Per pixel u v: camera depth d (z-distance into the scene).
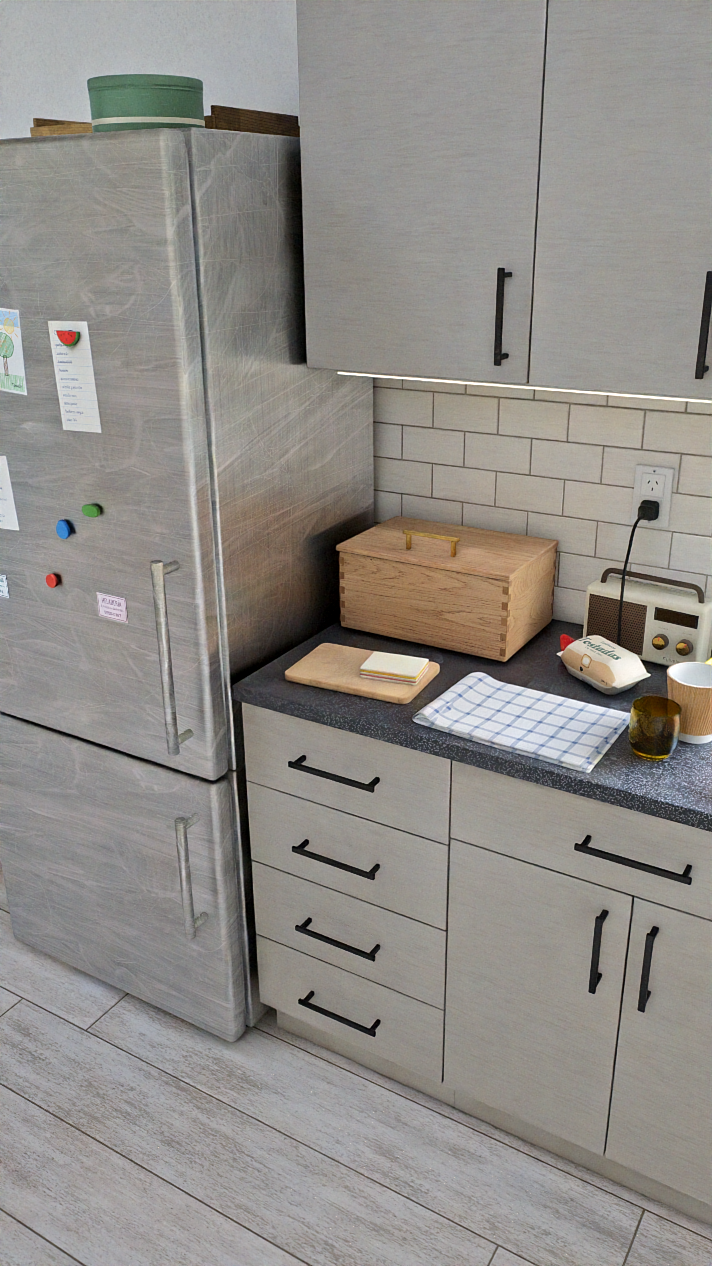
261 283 1.796
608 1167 1.940
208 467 1.785
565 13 1.492
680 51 1.431
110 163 1.601
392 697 1.837
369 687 1.869
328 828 1.942
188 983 2.223
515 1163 1.986
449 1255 1.813
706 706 1.651
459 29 1.577
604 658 1.848
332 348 1.884
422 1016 1.980
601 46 1.481
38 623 2.077
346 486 2.176
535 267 1.638
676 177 1.488
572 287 1.619
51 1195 1.933
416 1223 1.871
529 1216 1.881
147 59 2.275
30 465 1.931
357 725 1.789
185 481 1.741
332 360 1.892
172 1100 2.137
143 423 1.747
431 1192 1.929
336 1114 2.099
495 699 1.838
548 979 1.785
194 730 1.940
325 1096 2.142
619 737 1.712
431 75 1.622
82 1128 2.074
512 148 1.595
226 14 2.140
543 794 1.660
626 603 1.972
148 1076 2.197
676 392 1.589
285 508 1.993
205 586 1.822
